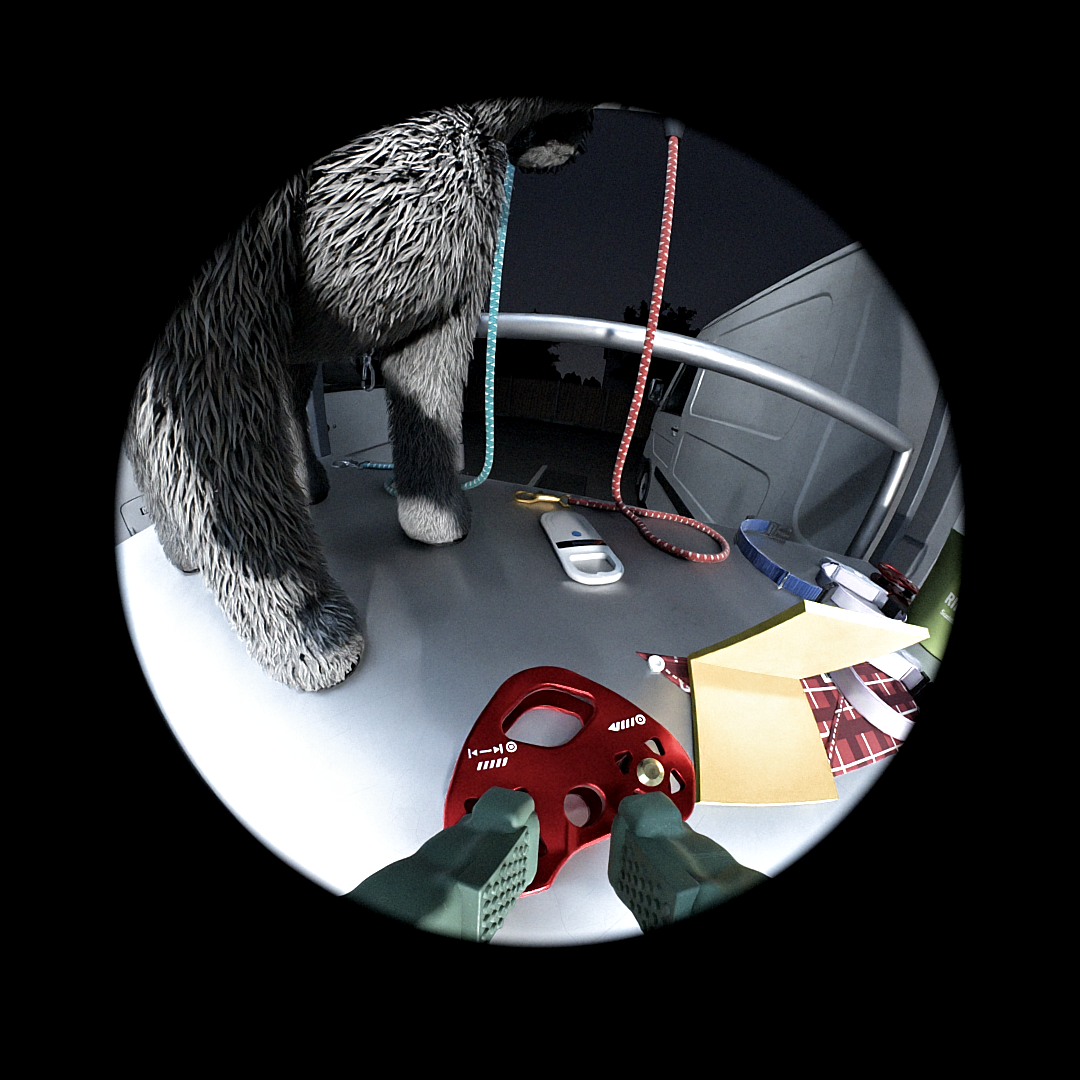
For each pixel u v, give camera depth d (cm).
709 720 11.7
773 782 7.7
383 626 16.2
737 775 8.5
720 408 162.6
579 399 1121.3
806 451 77.4
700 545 31.6
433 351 17.1
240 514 6.7
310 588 10.4
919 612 15.0
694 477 196.3
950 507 17.2
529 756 8.4
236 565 7.0
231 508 6.2
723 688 13.5
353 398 103.8
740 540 31.1
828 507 65.4
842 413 26.9
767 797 7.1
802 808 6.2
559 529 29.3
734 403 143.5
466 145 5.2
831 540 62.3
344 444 106.2
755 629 10.0
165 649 8.0
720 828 6.7
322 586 11.3
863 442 50.7
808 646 9.1
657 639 18.0
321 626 10.5
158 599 10.4
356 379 984.2
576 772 8.0
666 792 7.1
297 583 9.5
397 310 9.7
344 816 6.2
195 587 13.3
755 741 10.0
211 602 13.0
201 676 8.3
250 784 5.4
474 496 36.9
